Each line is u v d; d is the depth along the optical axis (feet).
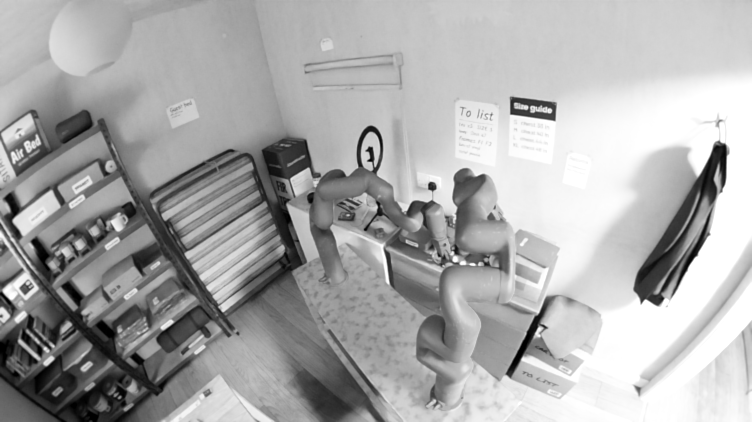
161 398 5.142
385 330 3.872
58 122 3.134
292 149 6.746
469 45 3.335
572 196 3.477
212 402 2.981
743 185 1.486
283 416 4.912
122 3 1.651
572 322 4.015
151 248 5.317
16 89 2.165
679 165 2.149
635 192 2.757
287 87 6.389
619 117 2.502
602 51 2.245
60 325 3.504
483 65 3.381
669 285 2.385
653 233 2.757
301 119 6.716
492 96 3.557
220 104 5.833
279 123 7.251
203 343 6.118
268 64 6.370
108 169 3.728
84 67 1.642
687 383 3.174
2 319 2.198
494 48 3.140
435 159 4.834
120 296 4.309
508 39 2.947
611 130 2.656
